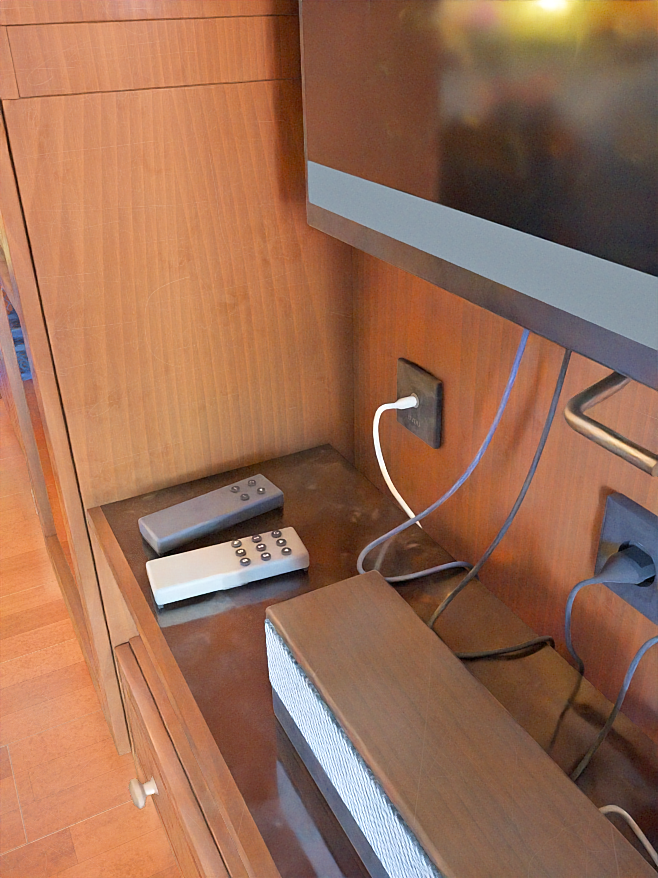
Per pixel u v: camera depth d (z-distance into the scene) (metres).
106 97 0.783
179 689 0.705
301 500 0.964
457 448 0.872
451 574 0.834
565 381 0.692
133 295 0.877
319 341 1.011
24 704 1.354
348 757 0.520
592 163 0.435
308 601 0.627
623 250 0.430
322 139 0.702
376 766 0.492
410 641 0.586
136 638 1.067
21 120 0.758
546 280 0.489
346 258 0.979
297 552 0.834
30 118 0.760
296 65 0.854
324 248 0.960
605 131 0.422
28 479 1.995
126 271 0.863
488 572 0.877
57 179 0.793
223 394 0.980
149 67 0.789
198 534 0.887
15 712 1.339
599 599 0.721
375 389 1.011
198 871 0.825
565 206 0.461
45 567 1.682
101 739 1.286
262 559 0.824
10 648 1.473
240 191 0.883
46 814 1.169
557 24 0.434
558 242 0.473
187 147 0.838
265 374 0.995
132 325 0.891
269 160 0.884
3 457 2.096
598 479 0.684
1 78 0.736
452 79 0.524
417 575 0.824
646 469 0.463
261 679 0.713
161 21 0.777
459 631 0.760
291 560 0.829
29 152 0.772
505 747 0.501
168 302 0.899
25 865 1.101
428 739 0.508
